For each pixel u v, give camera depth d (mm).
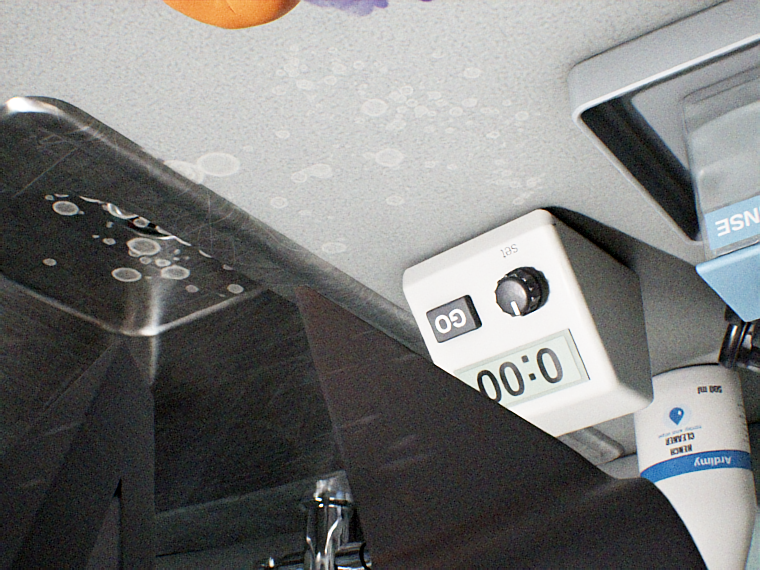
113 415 117
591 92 346
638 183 388
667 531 60
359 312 523
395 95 376
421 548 73
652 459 581
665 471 570
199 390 877
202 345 893
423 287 475
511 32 346
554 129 394
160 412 899
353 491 84
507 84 370
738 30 317
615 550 60
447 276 466
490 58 358
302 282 496
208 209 436
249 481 807
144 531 118
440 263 470
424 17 339
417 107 383
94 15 335
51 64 357
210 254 473
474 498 78
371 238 466
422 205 442
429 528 76
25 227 775
